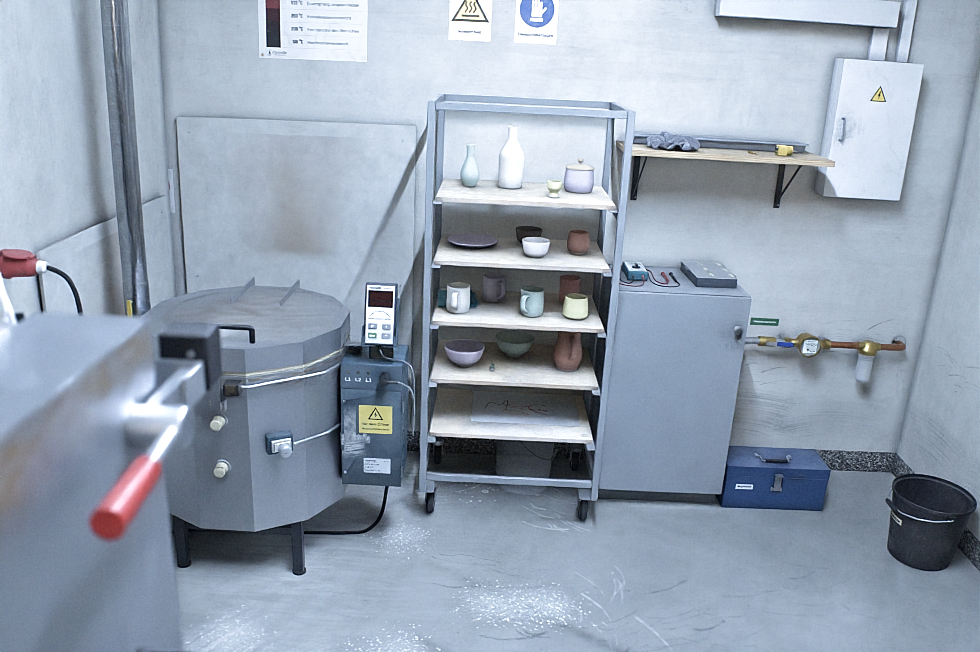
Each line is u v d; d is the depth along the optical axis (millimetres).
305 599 2645
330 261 3368
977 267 3056
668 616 2644
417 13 3081
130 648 666
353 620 2560
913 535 2902
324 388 2638
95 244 2655
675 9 3056
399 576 2788
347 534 3013
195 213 3316
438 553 2927
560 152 3234
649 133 3187
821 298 3399
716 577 2856
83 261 2580
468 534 3052
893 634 2586
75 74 2503
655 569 2889
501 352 3261
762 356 3485
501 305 3114
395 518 3132
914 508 2871
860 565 2950
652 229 3323
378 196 3280
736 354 3057
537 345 3357
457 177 3274
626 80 3142
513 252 2996
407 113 3199
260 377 2469
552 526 3128
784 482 3268
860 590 2806
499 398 3374
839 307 3410
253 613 2565
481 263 2837
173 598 761
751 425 3588
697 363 3072
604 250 3355
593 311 3095
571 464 3538
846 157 3120
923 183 3239
